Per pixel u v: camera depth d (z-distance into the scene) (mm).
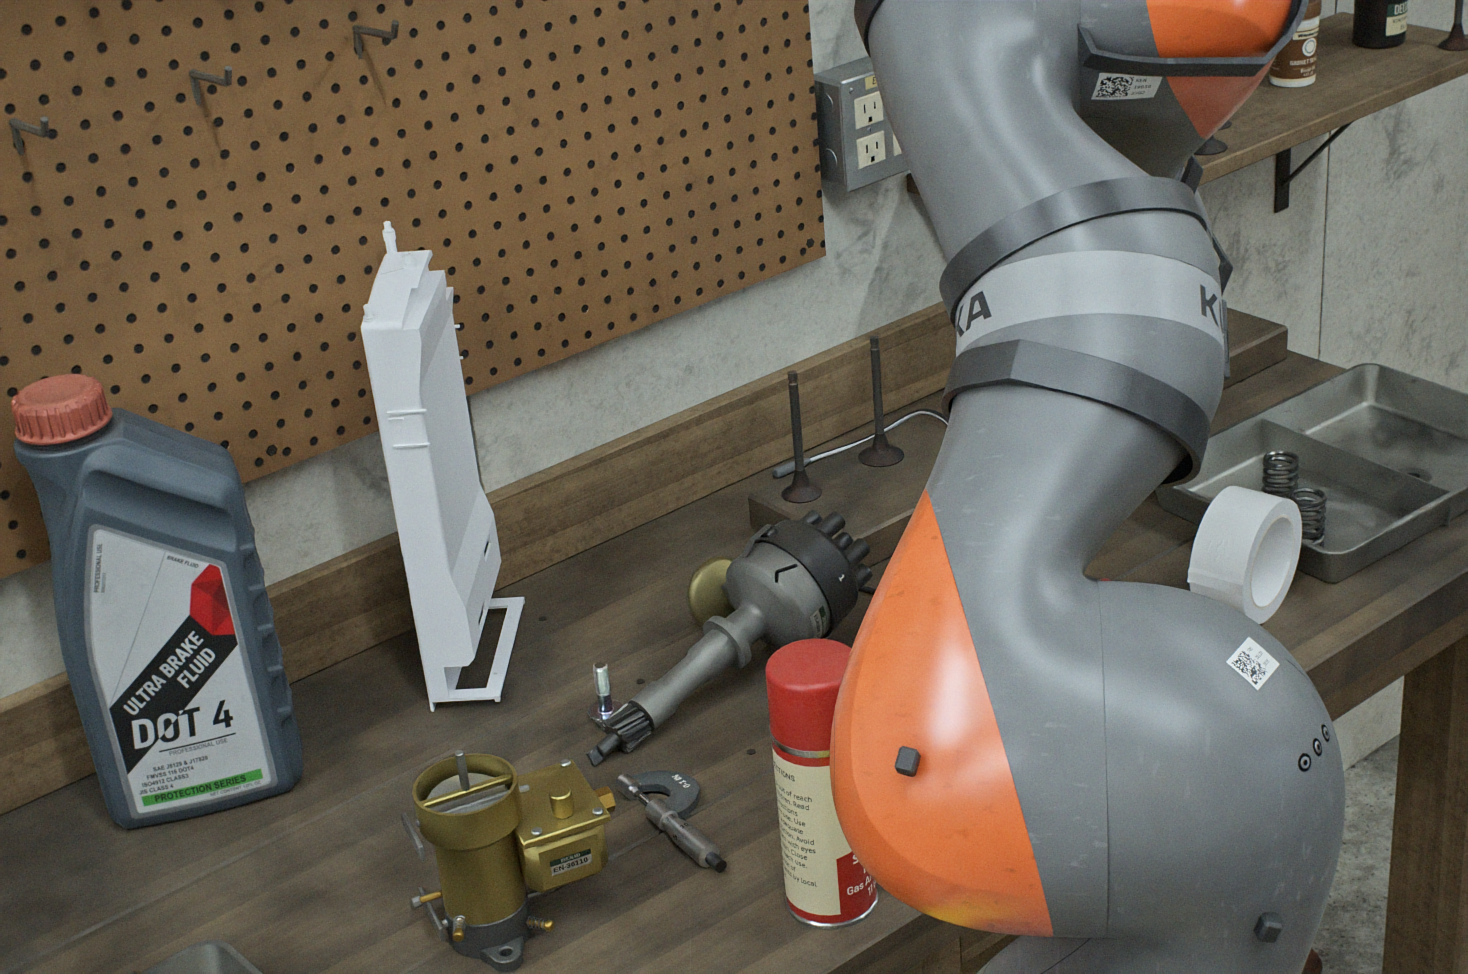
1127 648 960
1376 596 1780
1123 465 1015
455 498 1722
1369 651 1746
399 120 1690
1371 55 2308
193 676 1584
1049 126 1064
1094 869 949
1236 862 951
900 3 1107
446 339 1722
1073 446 1004
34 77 1493
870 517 1901
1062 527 999
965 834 960
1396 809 2149
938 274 2179
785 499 1944
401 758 1694
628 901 1508
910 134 1107
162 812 1629
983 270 1054
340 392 1737
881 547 1896
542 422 1913
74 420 1487
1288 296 2584
